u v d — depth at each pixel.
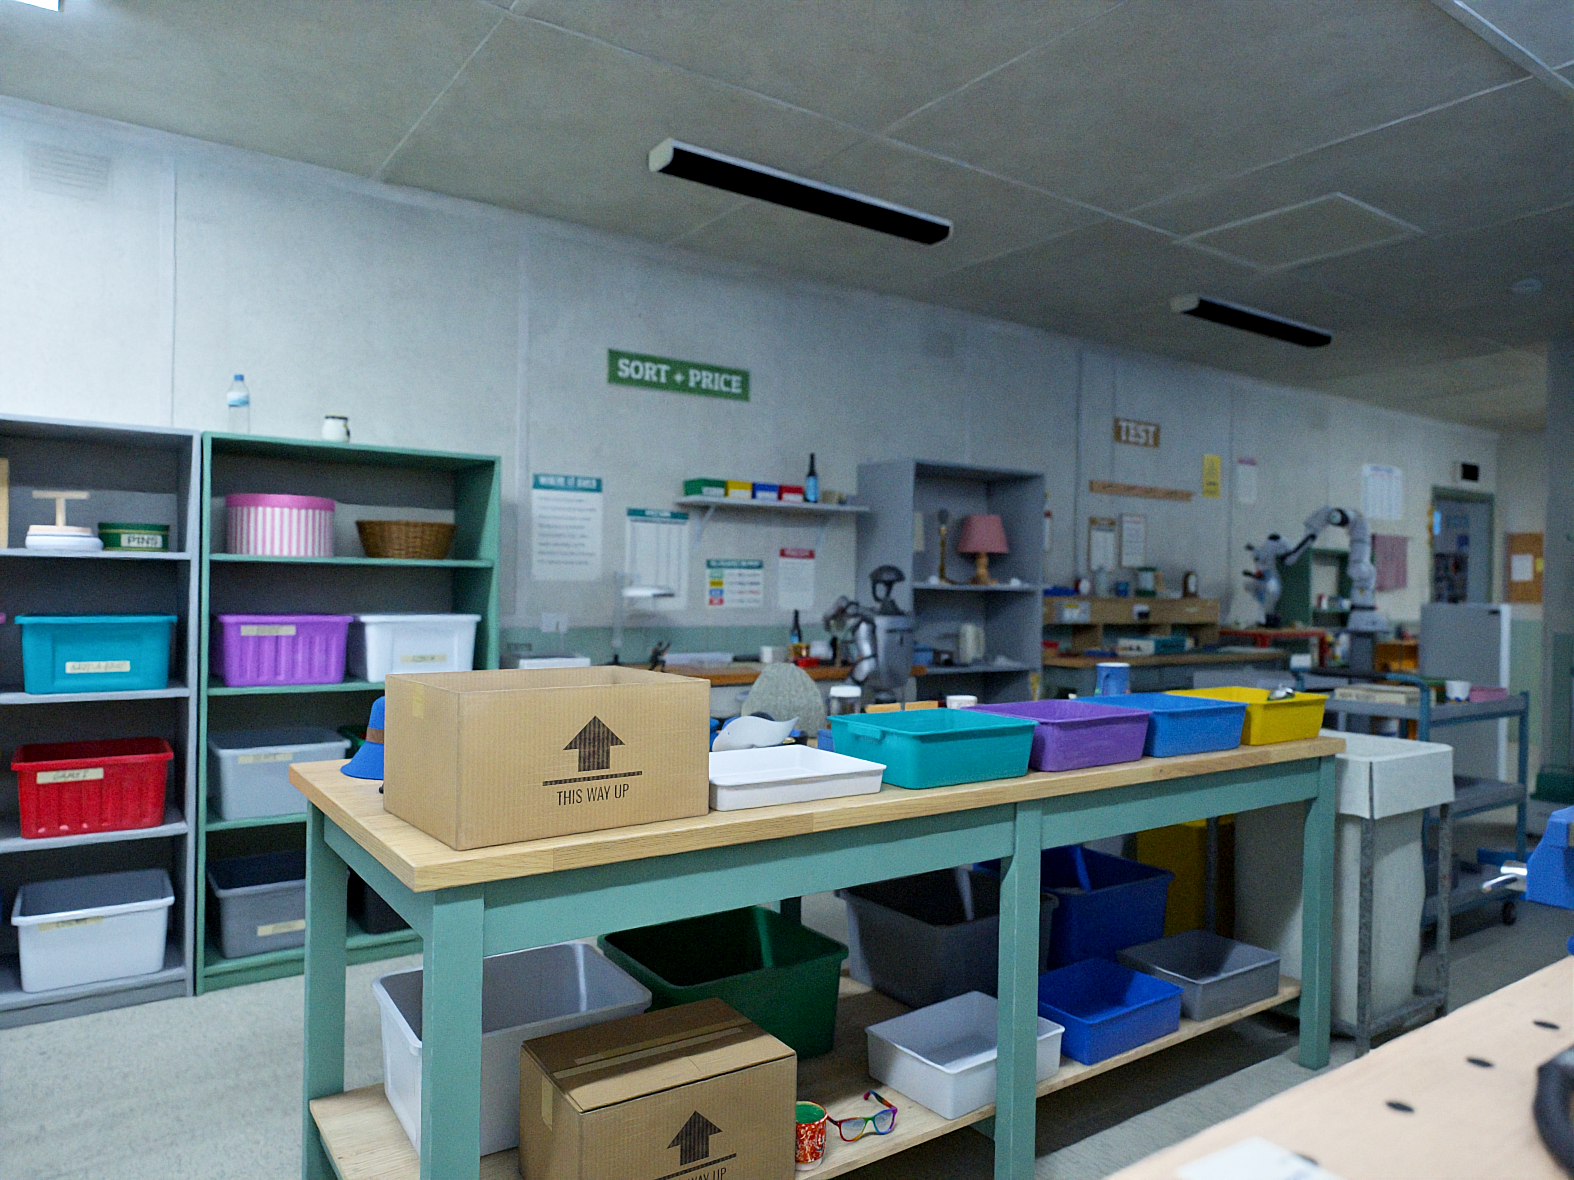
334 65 2.901
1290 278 4.681
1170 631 6.176
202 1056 2.700
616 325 4.323
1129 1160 2.285
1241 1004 2.627
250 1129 2.348
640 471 4.397
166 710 3.417
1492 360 6.269
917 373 5.274
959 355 5.439
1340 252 4.300
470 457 3.520
